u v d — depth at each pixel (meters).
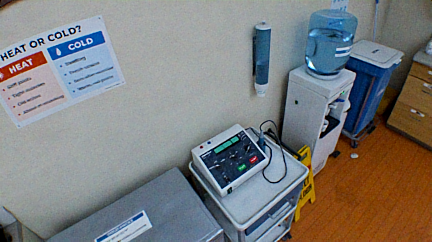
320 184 1.857
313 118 1.423
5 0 0.481
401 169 1.878
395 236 1.432
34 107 0.696
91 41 0.723
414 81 1.836
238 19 1.067
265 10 1.145
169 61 0.950
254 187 1.017
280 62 1.441
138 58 0.860
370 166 1.947
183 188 0.980
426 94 1.786
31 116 0.702
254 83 1.379
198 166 1.079
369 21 2.016
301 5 1.299
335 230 1.538
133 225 0.853
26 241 0.783
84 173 0.944
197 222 0.853
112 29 0.749
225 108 1.324
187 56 0.993
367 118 2.001
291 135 1.683
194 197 0.943
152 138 1.093
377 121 2.409
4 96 0.615
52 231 0.963
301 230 1.568
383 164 1.947
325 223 1.589
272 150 1.185
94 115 0.855
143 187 0.999
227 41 1.092
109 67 0.804
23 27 0.572
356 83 1.832
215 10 0.966
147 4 0.781
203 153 1.041
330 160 2.048
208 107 1.231
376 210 1.614
